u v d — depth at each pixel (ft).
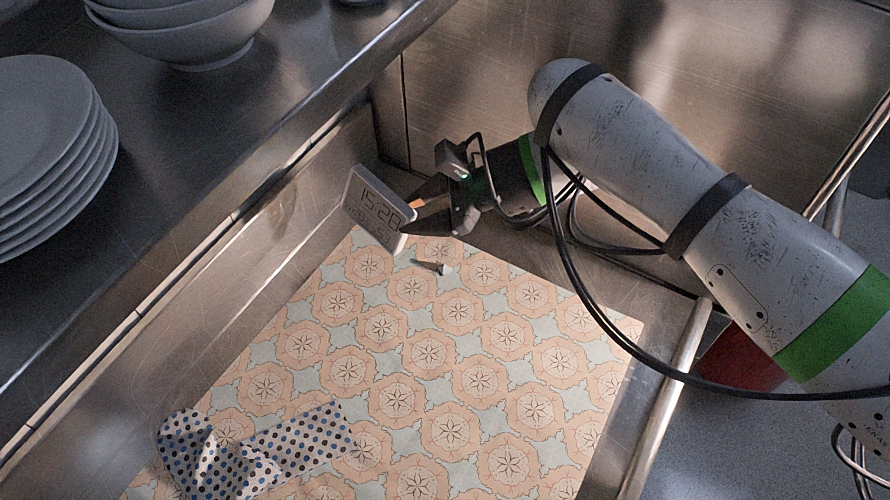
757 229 1.611
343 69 1.496
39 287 1.100
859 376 1.432
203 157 1.305
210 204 1.271
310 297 3.187
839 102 1.975
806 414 5.651
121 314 1.168
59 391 2.331
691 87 2.268
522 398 2.837
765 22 1.921
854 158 2.095
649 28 2.180
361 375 2.918
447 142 2.462
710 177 1.734
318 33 1.588
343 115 3.374
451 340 3.028
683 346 2.899
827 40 1.846
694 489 5.258
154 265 1.195
